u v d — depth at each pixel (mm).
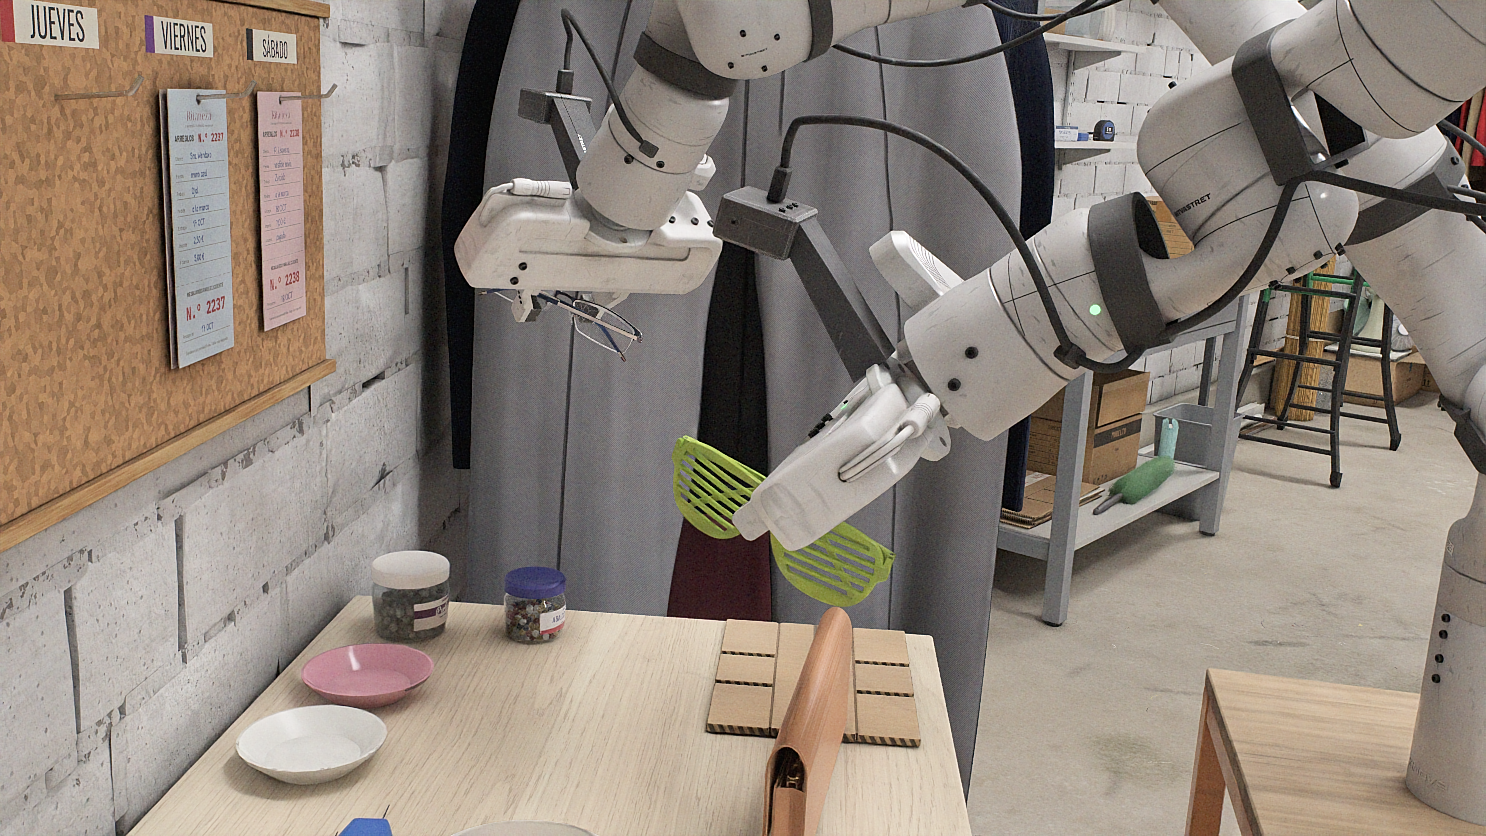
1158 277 617
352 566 1204
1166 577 4017
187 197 794
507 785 871
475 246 949
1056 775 2780
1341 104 562
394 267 1274
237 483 949
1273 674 3346
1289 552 4310
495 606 1170
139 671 826
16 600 690
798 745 760
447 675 1029
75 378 703
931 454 694
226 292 855
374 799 846
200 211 812
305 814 825
